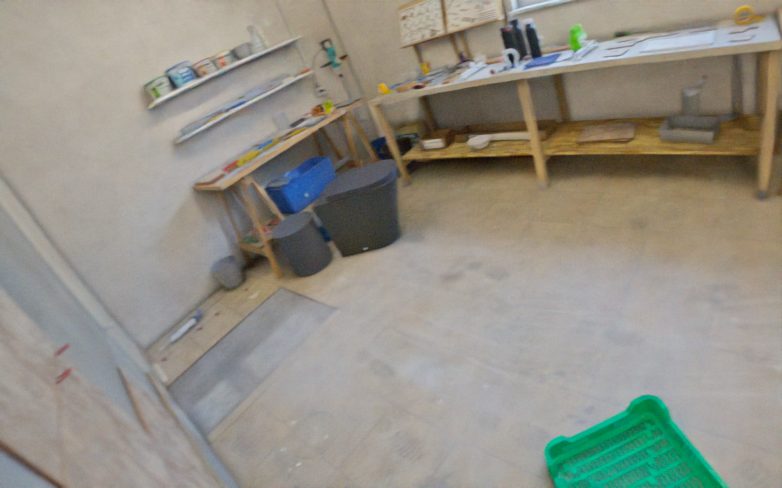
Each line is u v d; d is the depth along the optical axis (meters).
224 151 2.966
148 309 2.656
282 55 3.215
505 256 2.062
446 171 3.300
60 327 0.904
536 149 2.358
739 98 1.875
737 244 1.471
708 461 0.909
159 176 2.634
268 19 3.073
